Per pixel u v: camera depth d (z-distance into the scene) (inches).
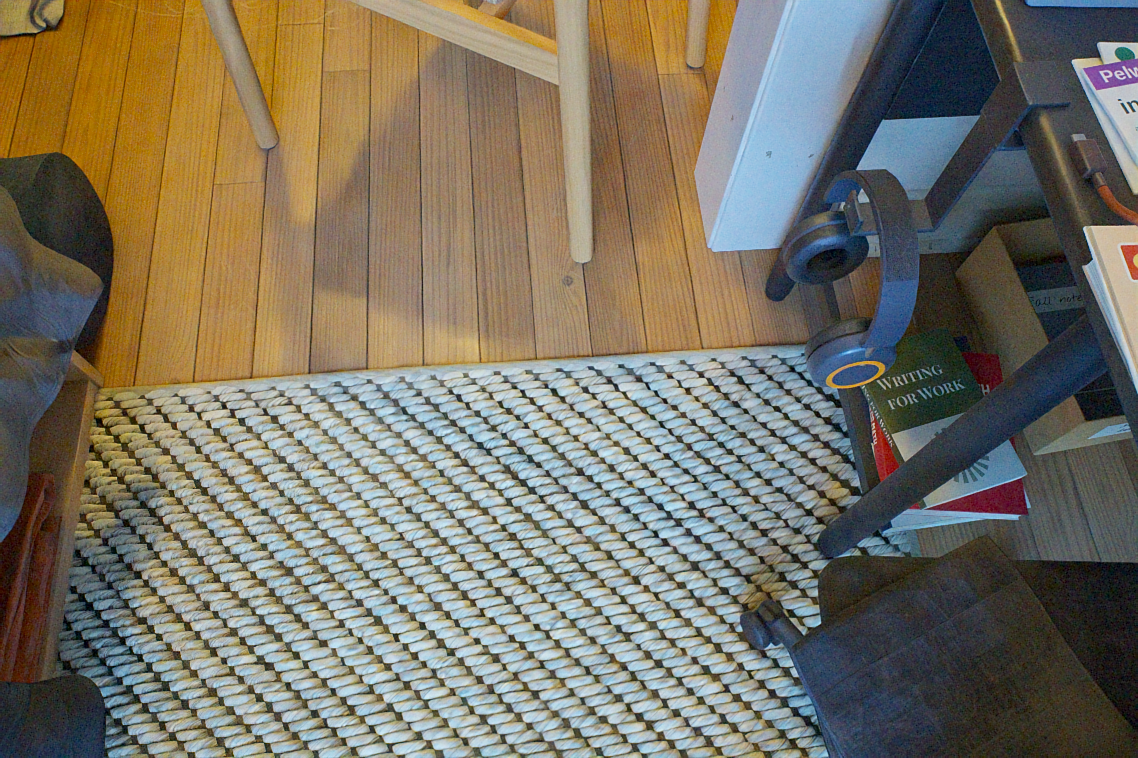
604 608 44.62
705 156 52.63
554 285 52.38
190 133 56.30
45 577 42.41
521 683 43.13
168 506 45.85
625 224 54.36
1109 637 27.39
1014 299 48.12
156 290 51.46
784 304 52.30
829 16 36.87
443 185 55.18
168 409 48.15
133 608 44.16
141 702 42.34
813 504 47.07
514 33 39.60
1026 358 47.90
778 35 38.05
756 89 41.43
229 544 45.47
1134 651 27.25
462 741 42.03
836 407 49.91
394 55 59.53
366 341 50.50
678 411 49.47
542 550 45.51
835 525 42.96
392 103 57.79
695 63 59.03
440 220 54.08
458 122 57.29
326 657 43.41
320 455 47.53
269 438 47.87
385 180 55.20
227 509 46.23
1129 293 18.30
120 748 41.03
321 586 44.45
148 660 42.92
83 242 47.99
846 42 38.34
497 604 44.58
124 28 59.84
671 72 59.63
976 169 23.71
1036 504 47.55
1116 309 18.25
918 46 33.70
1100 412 49.00
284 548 45.41
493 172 55.71
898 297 26.29
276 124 56.79
